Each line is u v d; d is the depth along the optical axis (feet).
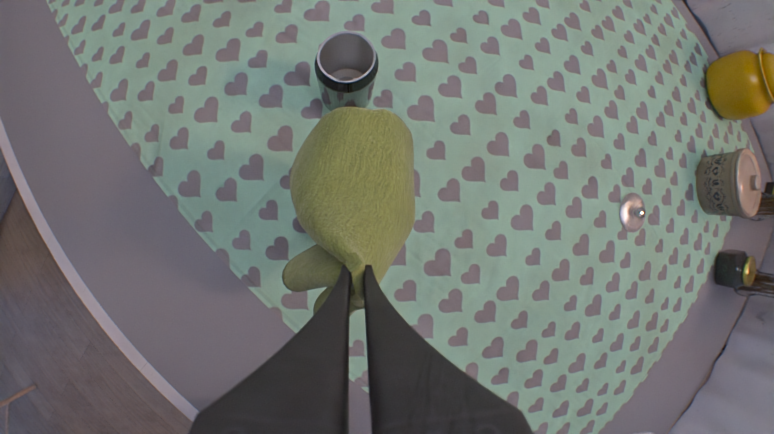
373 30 1.416
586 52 1.573
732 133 1.802
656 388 1.680
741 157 1.375
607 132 1.585
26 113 1.134
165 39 1.276
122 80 1.245
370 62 1.220
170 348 1.288
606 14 1.606
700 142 1.720
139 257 1.272
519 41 1.514
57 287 3.385
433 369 0.260
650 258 1.634
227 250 1.332
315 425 0.190
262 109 1.352
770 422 1.019
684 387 1.737
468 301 1.473
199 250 1.317
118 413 3.499
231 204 1.335
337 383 0.241
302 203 0.609
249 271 1.345
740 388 1.453
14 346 3.132
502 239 1.495
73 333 3.416
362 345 1.410
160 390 1.280
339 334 0.311
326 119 0.703
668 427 1.729
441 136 1.456
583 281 1.560
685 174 1.687
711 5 1.578
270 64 1.355
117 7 1.221
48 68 1.155
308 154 0.686
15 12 1.062
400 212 0.641
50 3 1.124
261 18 1.345
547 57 1.536
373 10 1.416
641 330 1.633
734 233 1.802
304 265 0.651
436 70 1.455
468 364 1.476
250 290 1.349
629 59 1.623
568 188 1.545
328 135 0.676
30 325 3.242
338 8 1.394
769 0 1.092
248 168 1.346
